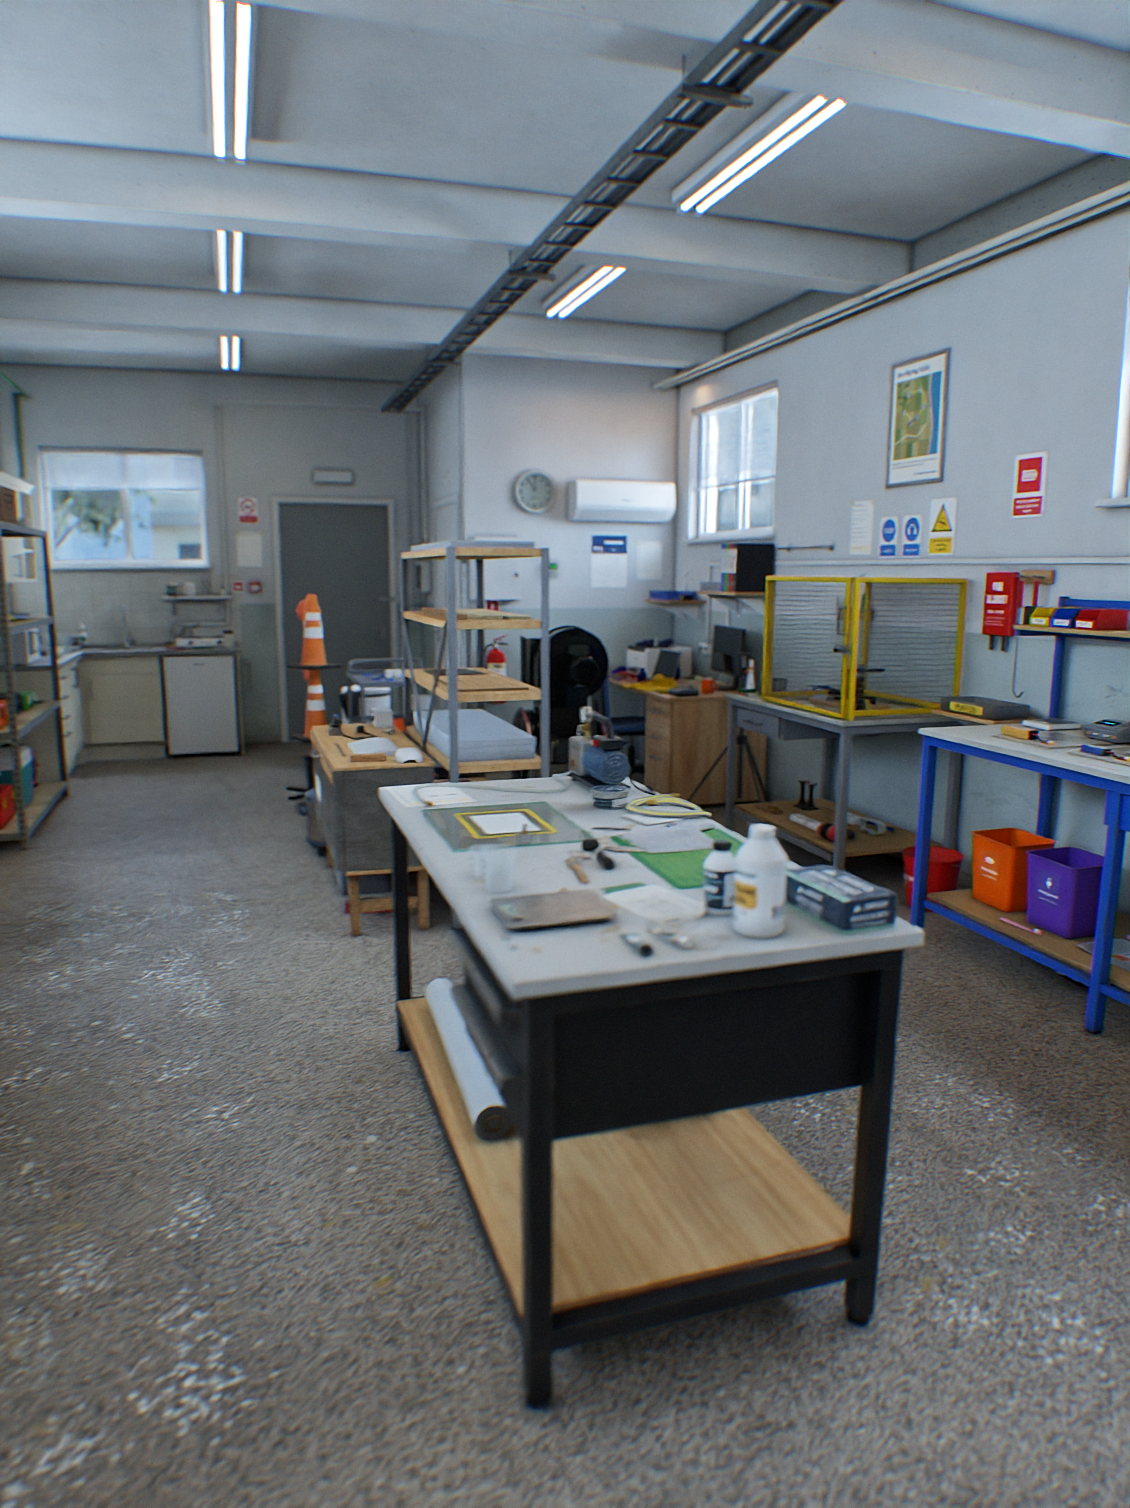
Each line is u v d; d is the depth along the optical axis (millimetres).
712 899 1966
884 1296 2132
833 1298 2128
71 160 3886
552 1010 1699
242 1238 2314
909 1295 2134
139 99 3515
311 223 4204
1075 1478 1672
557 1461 1722
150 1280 2165
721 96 2823
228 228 4233
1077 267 4092
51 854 5485
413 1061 3185
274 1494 1648
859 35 2834
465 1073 2579
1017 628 4177
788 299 6181
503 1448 1749
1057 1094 2975
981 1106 2912
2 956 4012
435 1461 1720
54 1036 3321
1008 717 4400
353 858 4179
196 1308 2083
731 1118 2516
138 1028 3392
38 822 5903
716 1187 2228
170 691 8190
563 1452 1741
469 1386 1889
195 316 5989
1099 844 4170
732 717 5779
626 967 1712
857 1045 1972
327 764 4254
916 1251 2277
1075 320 4123
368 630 9242
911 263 5080
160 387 8354
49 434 8158
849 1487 1666
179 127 3753
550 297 6128
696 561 7698
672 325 6874
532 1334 1802
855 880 1985
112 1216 2384
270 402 8358
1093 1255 2251
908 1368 1929
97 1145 2685
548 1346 1817
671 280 5806
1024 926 3841
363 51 3207
